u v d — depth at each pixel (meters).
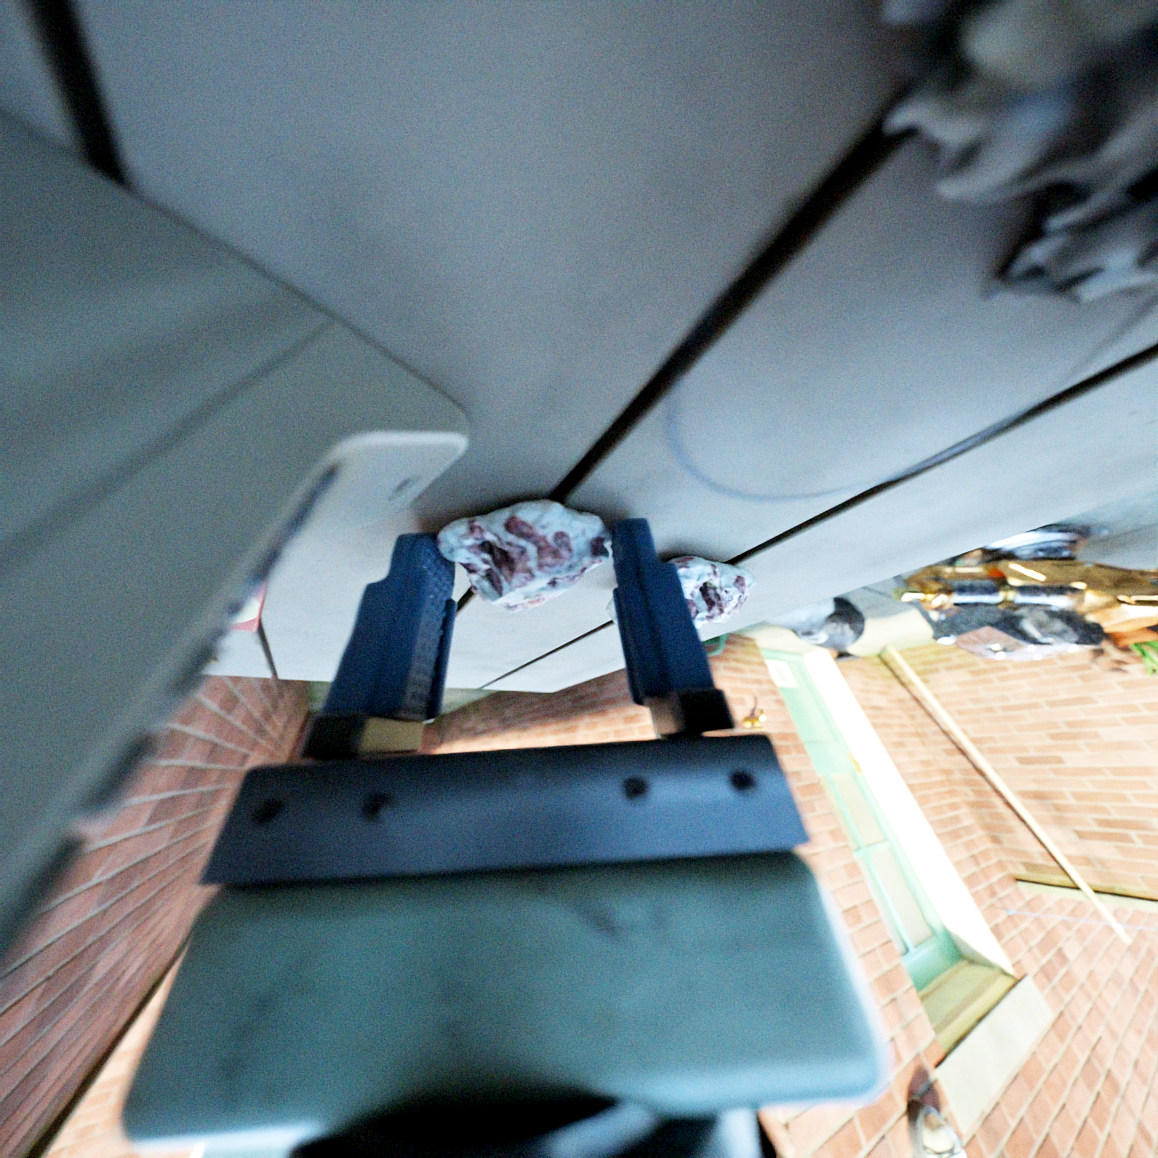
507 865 0.055
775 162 0.052
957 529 0.145
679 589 0.096
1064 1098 1.416
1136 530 1.380
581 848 0.056
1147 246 0.050
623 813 0.058
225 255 0.055
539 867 0.056
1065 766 2.133
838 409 0.091
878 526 0.140
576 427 0.093
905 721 2.734
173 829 0.940
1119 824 1.935
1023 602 1.224
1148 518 1.305
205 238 0.054
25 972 0.517
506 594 0.115
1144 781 1.916
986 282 0.067
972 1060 1.322
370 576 0.159
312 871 0.055
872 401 0.089
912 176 0.054
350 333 0.065
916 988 1.589
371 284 0.063
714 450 0.102
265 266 0.061
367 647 0.089
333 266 0.061
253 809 0.061
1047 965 1.829
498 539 0.111
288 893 0.054
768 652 2.683
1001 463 0.112
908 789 2.199
